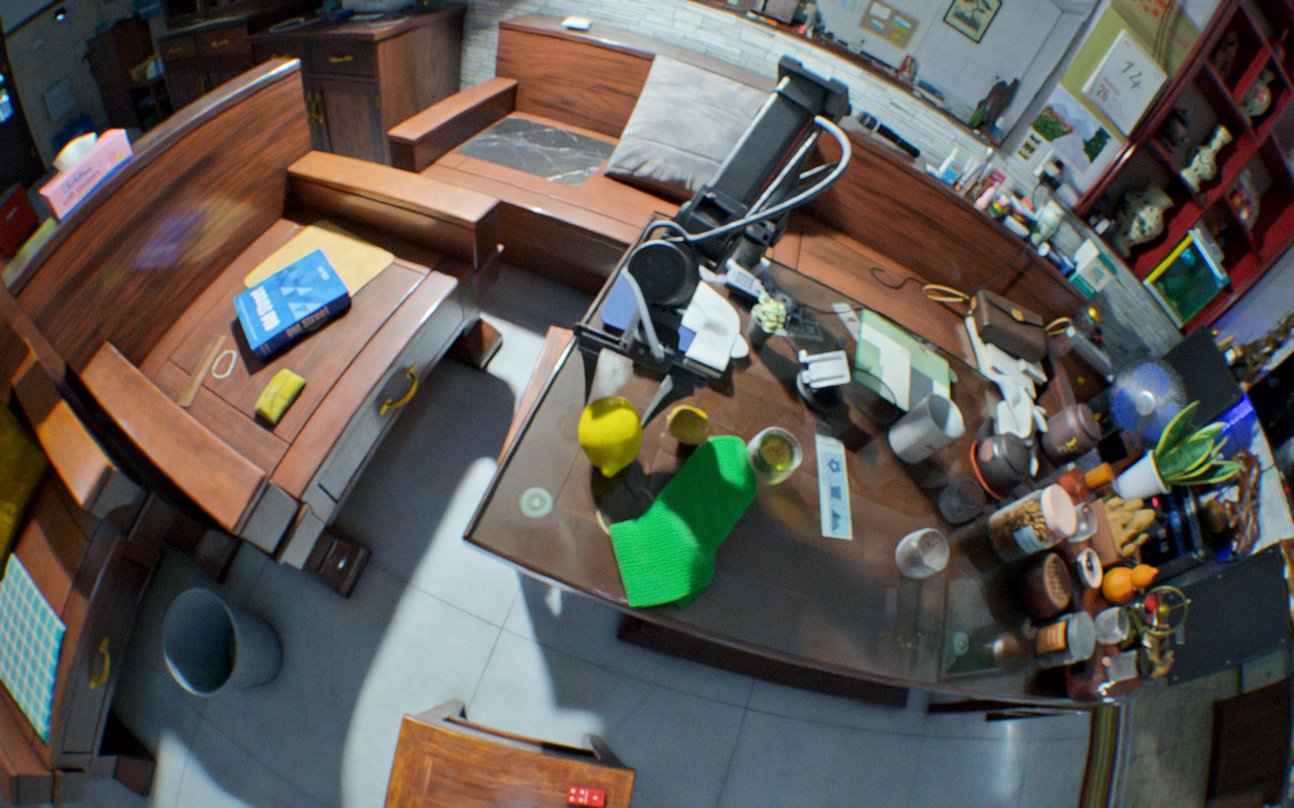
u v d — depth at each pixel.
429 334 0.862
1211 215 0.863
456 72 1.385
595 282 1.422
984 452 0.713
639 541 0.510
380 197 0.808
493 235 0.926
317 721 0.673
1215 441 1.110
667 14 1.110
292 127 0.725
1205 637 0.701
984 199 1.120
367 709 0.729
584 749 0.645
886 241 1.344
